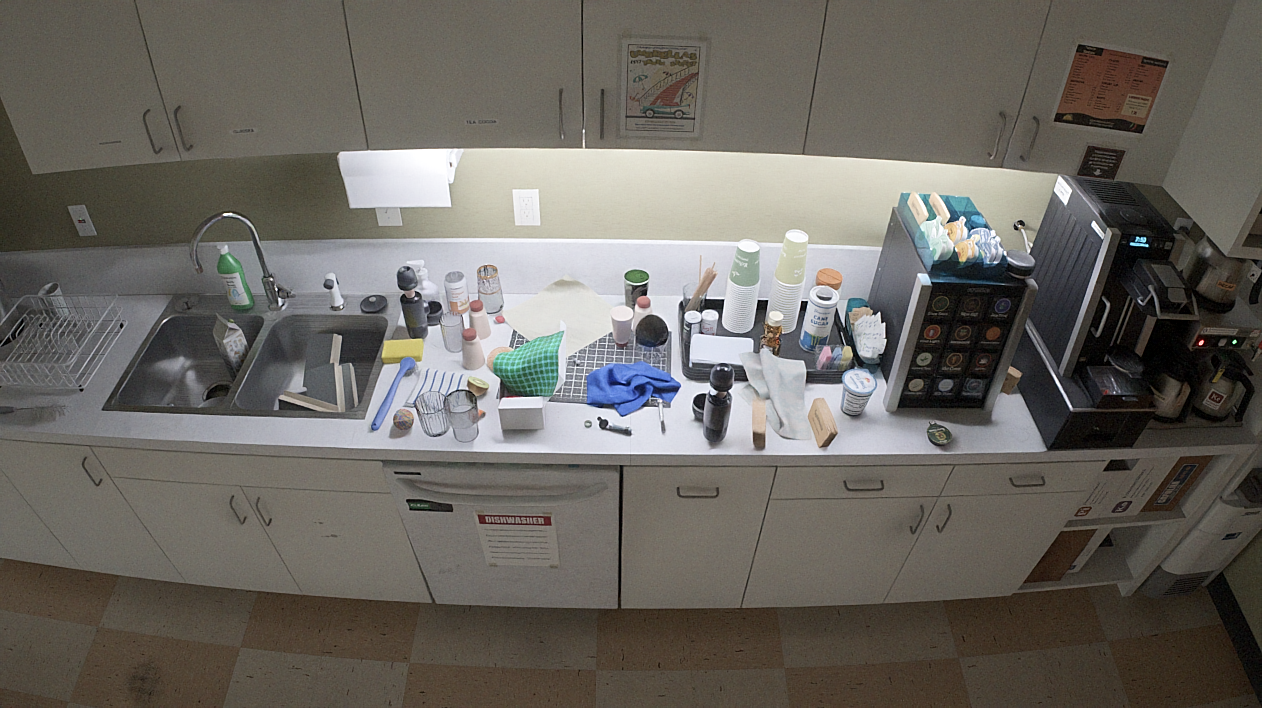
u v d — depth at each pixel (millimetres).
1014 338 1783
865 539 2107
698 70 1489
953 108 1539
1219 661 2260
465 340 1938
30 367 1933
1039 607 2475
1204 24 1359
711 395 1747
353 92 1500
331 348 2132
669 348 2074
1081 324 1714
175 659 2208
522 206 2049
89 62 1392
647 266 2179
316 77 1471
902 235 1871
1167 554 2337
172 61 1415
